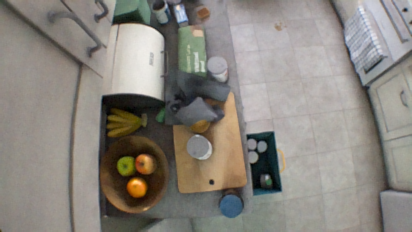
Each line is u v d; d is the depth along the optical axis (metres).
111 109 0.820
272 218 1.463
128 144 0.771
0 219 0.133
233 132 0.770
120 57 0.762
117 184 0.750
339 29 1.856
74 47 0.272
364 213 1.353
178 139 0.788
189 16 0.979
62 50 0.254
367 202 1.374
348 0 1.567
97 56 0.336
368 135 1.530
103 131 0.851
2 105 0.156
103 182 0.711
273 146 1.371
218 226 1.497
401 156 1.166
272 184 1.497
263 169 1.579
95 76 0.327
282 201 1.491
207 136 0.778
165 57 0.925
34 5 0.190
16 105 0.173
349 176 1.463
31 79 0.197
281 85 1.762
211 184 0.744
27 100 0.189
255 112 1.723
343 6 1.674
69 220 0.224
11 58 0.168
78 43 0.282
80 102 0.282
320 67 1.764
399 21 1.009
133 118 0.813
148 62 0.804
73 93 0.276
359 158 1.490
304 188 1.495
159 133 0.825
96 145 0.310
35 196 0.181
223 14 0.958
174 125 0.806
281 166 1.571
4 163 0.151
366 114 1.583
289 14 1.970
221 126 0.782
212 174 0.736
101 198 0.754
